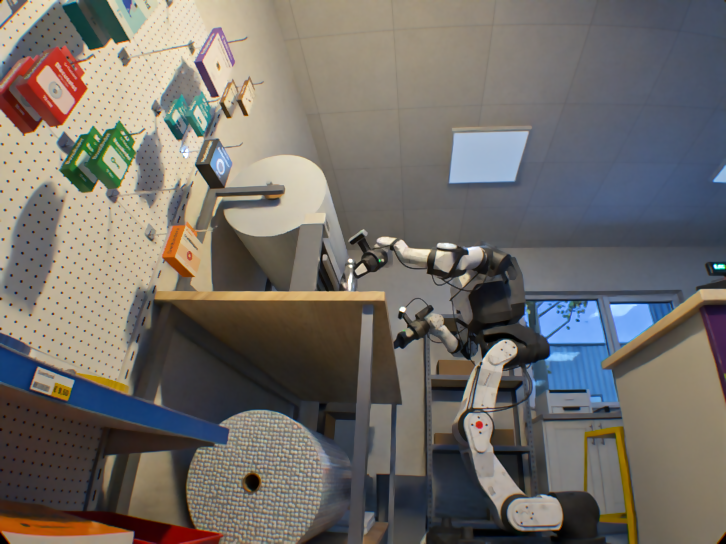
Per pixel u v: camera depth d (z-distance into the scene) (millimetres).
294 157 1570
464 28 2230
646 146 2882
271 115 2172
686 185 3208
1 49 584
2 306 631
